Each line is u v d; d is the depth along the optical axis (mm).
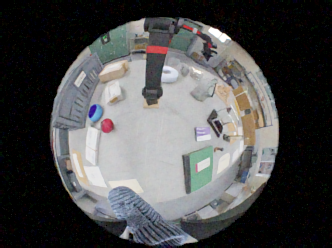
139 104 344
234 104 587
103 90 304
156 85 194
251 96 831
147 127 339
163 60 114
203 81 475
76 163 173
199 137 365
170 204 978
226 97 453
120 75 315
